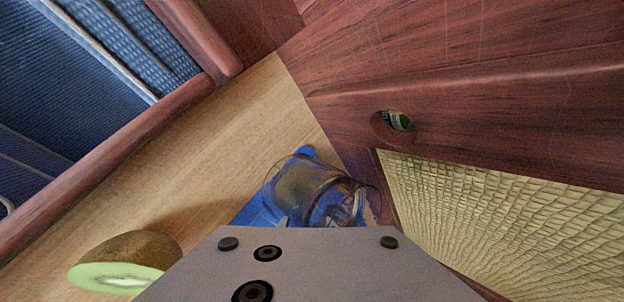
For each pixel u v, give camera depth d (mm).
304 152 194
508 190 86
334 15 88
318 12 139
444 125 78
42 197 62
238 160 149
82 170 69
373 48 89
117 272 80
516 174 70
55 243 82
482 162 78
